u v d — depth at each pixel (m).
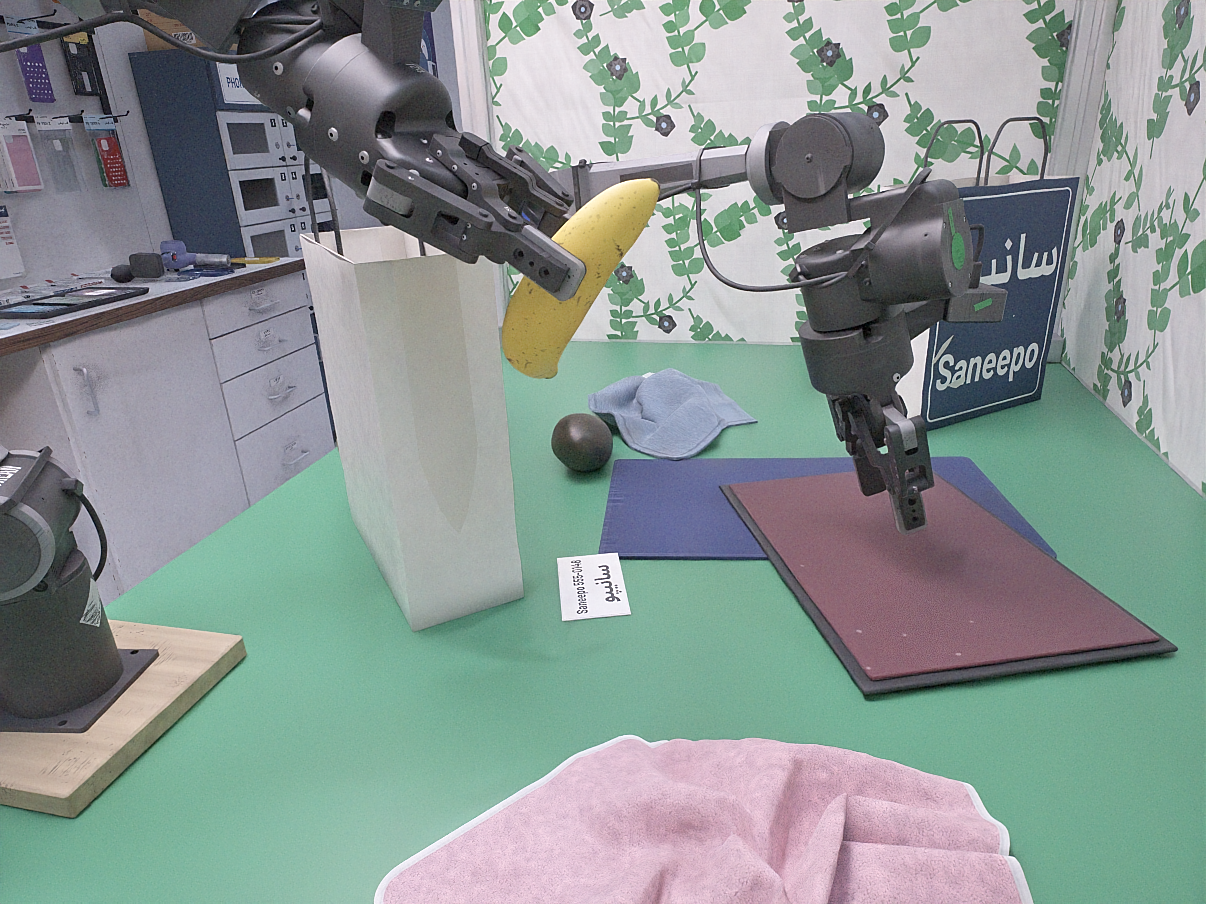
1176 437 0.784
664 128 1.214
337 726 0.492
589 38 1.191
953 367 0.894
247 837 0.415
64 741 0.464
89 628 0.485
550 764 0.454
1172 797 0.413
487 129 1.247
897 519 0.592
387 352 0.507
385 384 0.513
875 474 0.657
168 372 2.138
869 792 0.410
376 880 0.388
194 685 0.514
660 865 0.373
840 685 0.507
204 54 0.393
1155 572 0.614
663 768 0.442
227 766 0.464
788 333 1.289
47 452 0.486
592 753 0.448
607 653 0.549
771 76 1.152
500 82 1.246
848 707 0.488
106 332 1.941
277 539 0.731
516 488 0.813
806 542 0.659
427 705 0.506
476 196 0.390
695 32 1.154
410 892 0.378
